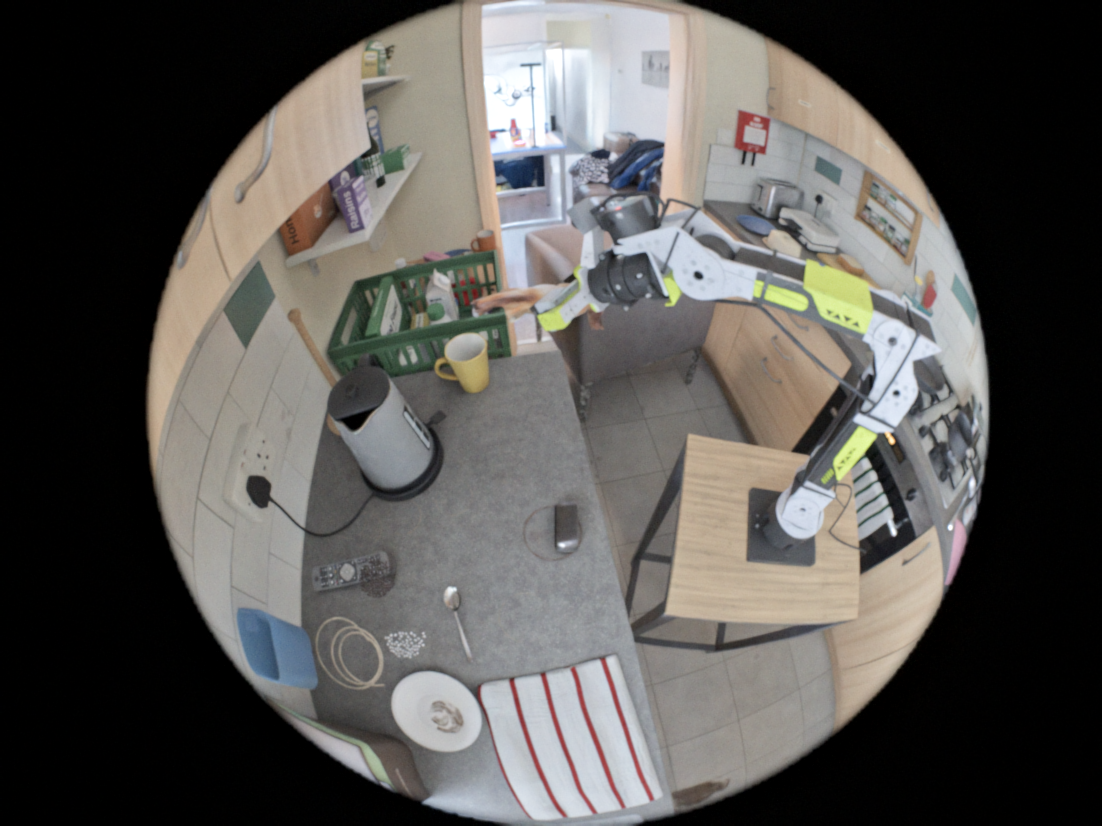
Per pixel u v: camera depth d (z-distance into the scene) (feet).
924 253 2.683
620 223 1.158
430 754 1.176
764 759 2.503
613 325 4.702
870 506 2.752
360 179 1.967
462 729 1.292
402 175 3.005
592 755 1.222
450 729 1.294
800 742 2.493
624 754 1.214
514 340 6.927
